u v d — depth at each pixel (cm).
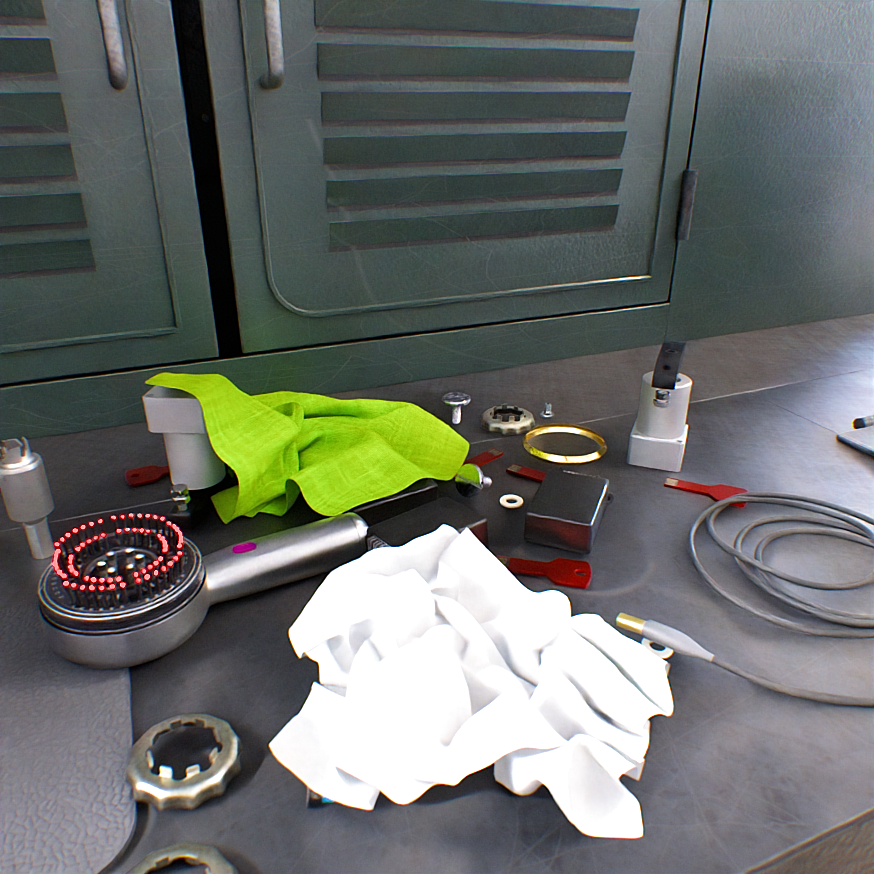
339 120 59.3
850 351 80.5
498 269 70.6
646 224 75.1
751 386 70.9
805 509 49.2
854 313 93.1
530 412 65.1
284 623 39.2
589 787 28.7
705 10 67.9
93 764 30.4
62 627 33.9
